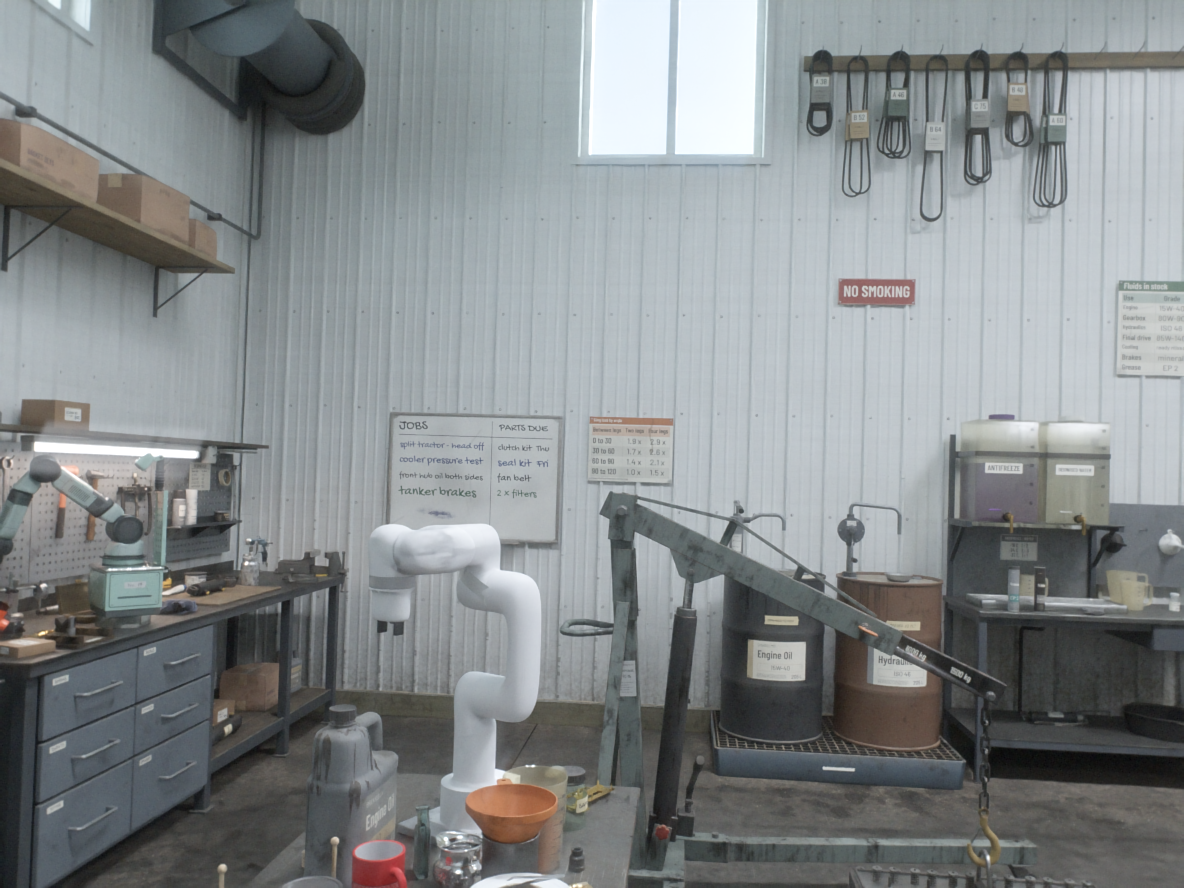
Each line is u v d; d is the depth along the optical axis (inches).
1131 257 208.79
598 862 62.39
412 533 58.87
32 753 113.93
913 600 184.20
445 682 220.89
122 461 173.95
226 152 212.89
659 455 216.68
